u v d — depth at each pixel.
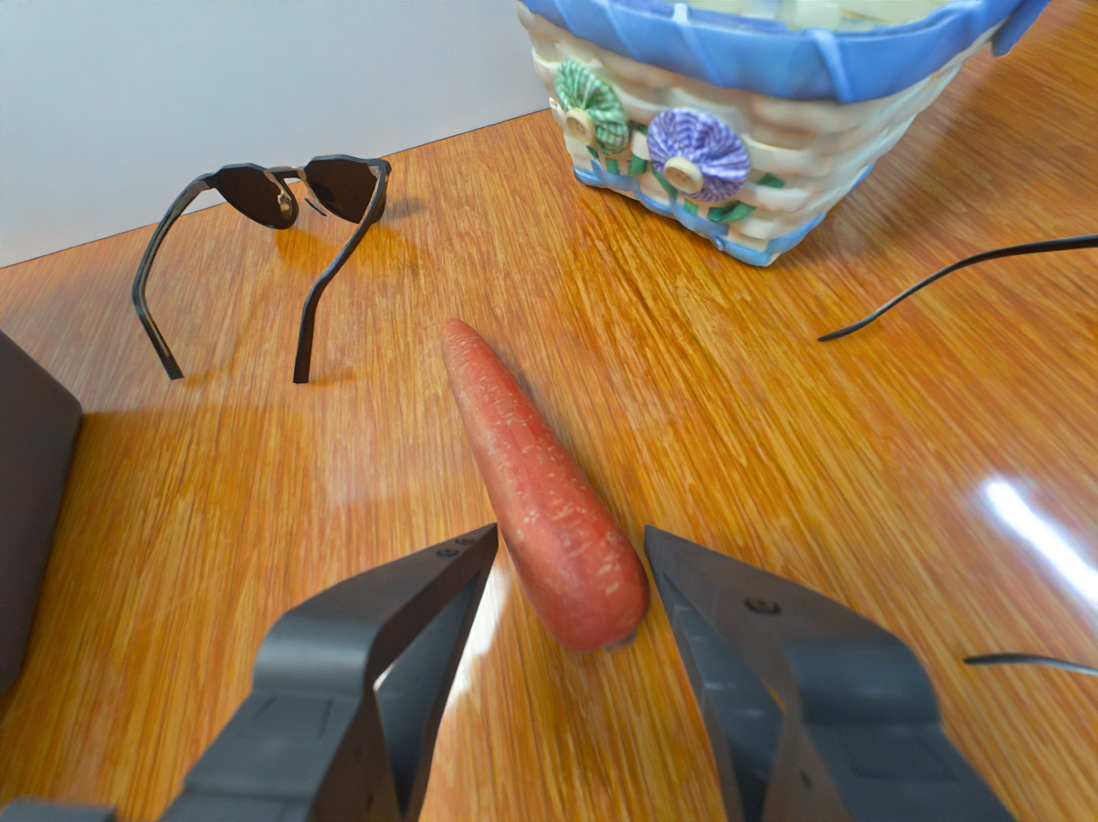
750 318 0.194
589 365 0.195
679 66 0.129
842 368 0.175
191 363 0.238
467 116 0.308
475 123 0.314
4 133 0.256
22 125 0.255
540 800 0.122
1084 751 0.110
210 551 0.178
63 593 0.179
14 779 0.147
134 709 0.152
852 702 0.056
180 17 0.231
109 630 0.168
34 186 0.284
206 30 0.238
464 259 0.246
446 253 0.251
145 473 0.204
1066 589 0.128
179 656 0.159
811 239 0.212
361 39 0.257
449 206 0.274
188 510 0.190
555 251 0.237
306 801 0.051
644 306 0.208
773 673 0.063
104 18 0.225
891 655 0.059
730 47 0.115
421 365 0.211
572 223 0.247
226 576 0.172
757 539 0.148
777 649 0.062
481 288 0.232
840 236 0.210
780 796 0.063
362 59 0.266
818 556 0.142
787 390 0.174
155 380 0.236
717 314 0.198
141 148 0.279
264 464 0.196
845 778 0.051
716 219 0.186
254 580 0.169
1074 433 0.149
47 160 0.273
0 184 0.278
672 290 0.210
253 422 0.210
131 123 0.266
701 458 0.165
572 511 0.124
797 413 0.168
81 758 0.147
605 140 0.185
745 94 0.127
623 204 0.248
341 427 0.200
